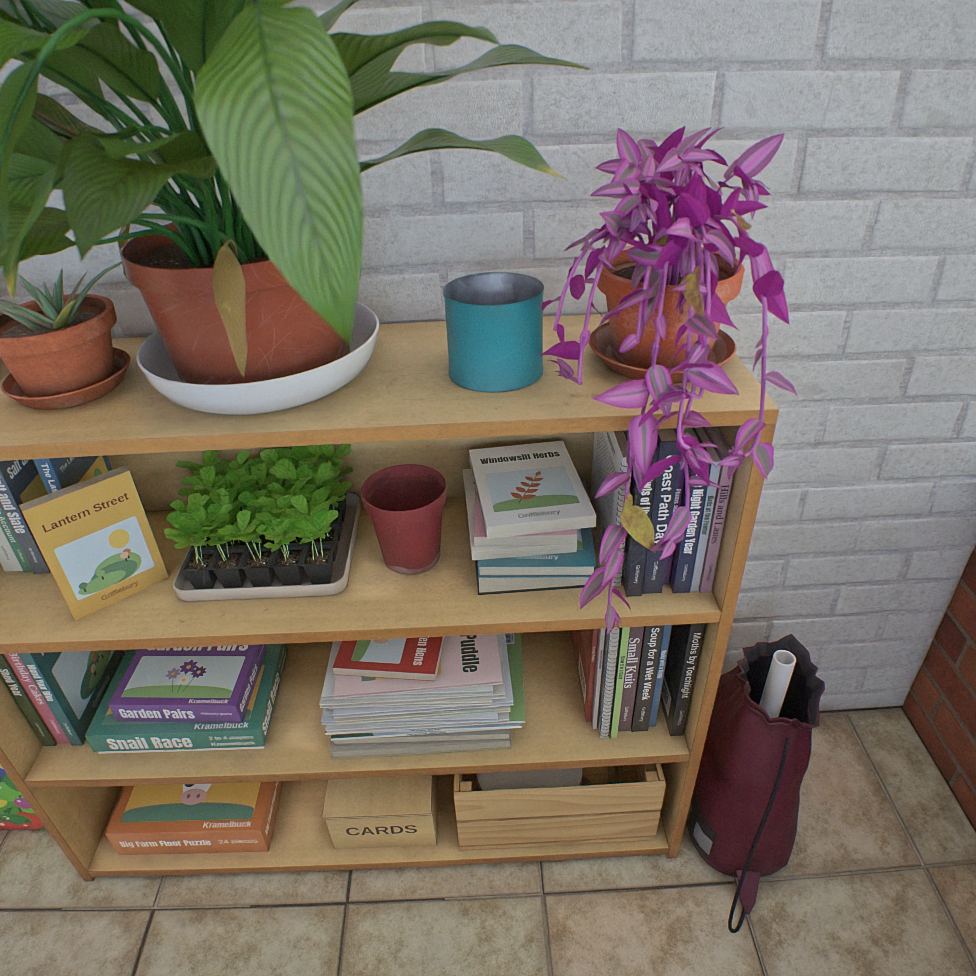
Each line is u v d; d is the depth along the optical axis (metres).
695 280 0.639
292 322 0.728
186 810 1.233
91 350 0.791
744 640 1.351
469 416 0.749
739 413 0.742
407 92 0.820
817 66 0.816
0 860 1.266
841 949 1.103
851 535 1.216
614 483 0.753
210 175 0.566
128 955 1.130
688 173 0.703
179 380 0.835
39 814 1.112
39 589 0.982
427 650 1.056
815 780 1.353
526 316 0.754
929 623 1.346
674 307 0.733
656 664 1.021
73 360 0.778
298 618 0.921
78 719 1.107
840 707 1.478
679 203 0.632
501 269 0.942
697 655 0.996
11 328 0.809
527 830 1.197
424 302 0.961
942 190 0.897
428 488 0.995
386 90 0.650
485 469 1.008
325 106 0.353
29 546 0.982
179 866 1.220
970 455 1.129
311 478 0.998
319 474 1.001
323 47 0.362
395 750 1.083
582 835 1.212
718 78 0.821
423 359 0.872
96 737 1.073
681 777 1.126
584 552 0.926
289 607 0.938
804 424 1.089
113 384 0.823
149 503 1.123
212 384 0.757
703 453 0.685
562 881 1.216
